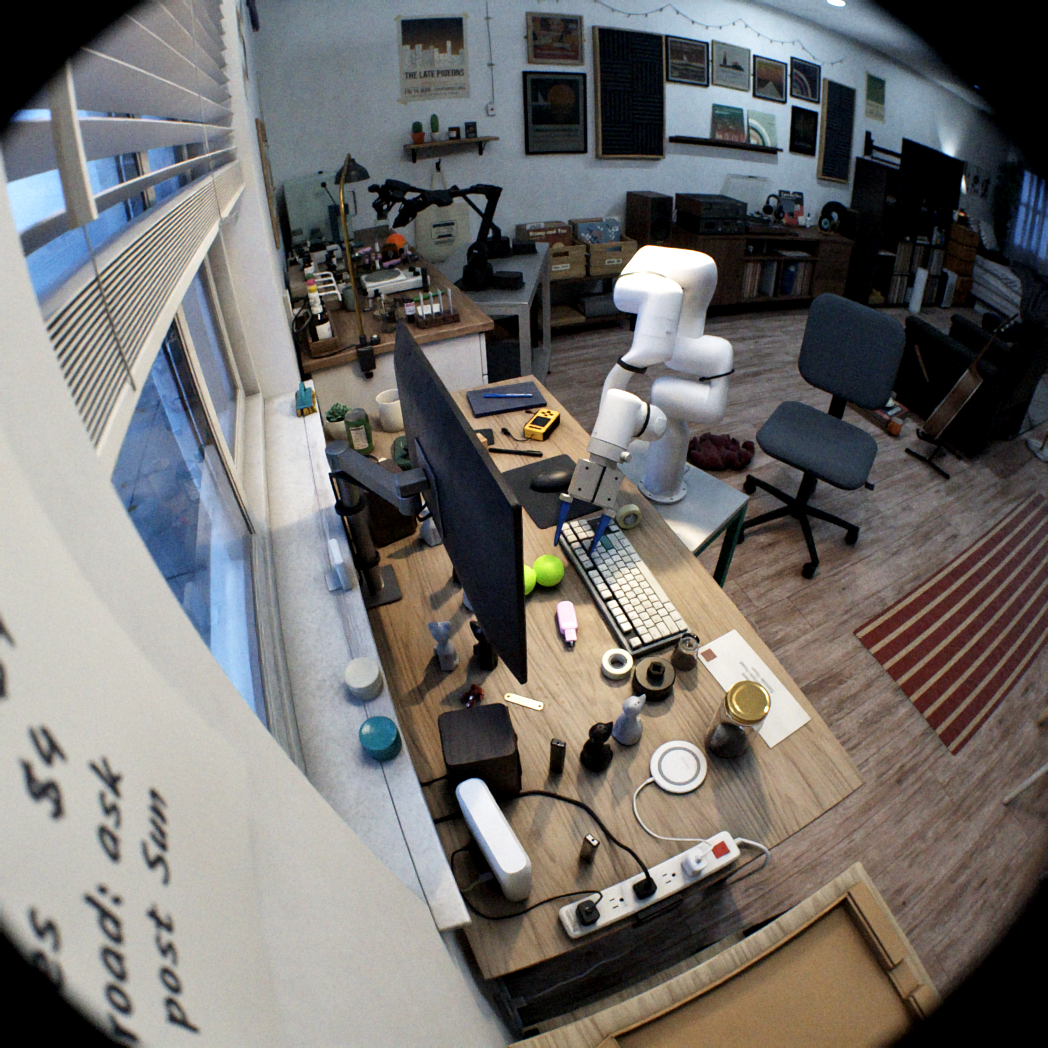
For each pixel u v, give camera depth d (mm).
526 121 2913
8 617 71
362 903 273
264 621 777
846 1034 373
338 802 651
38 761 66
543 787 848
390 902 355
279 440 1267
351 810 643
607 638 1058
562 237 3341
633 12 2521
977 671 1645
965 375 2235
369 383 1782
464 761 728
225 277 1149
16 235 86
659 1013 439
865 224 3988
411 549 1256
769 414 2982
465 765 727
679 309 1045
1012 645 1694
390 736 686
